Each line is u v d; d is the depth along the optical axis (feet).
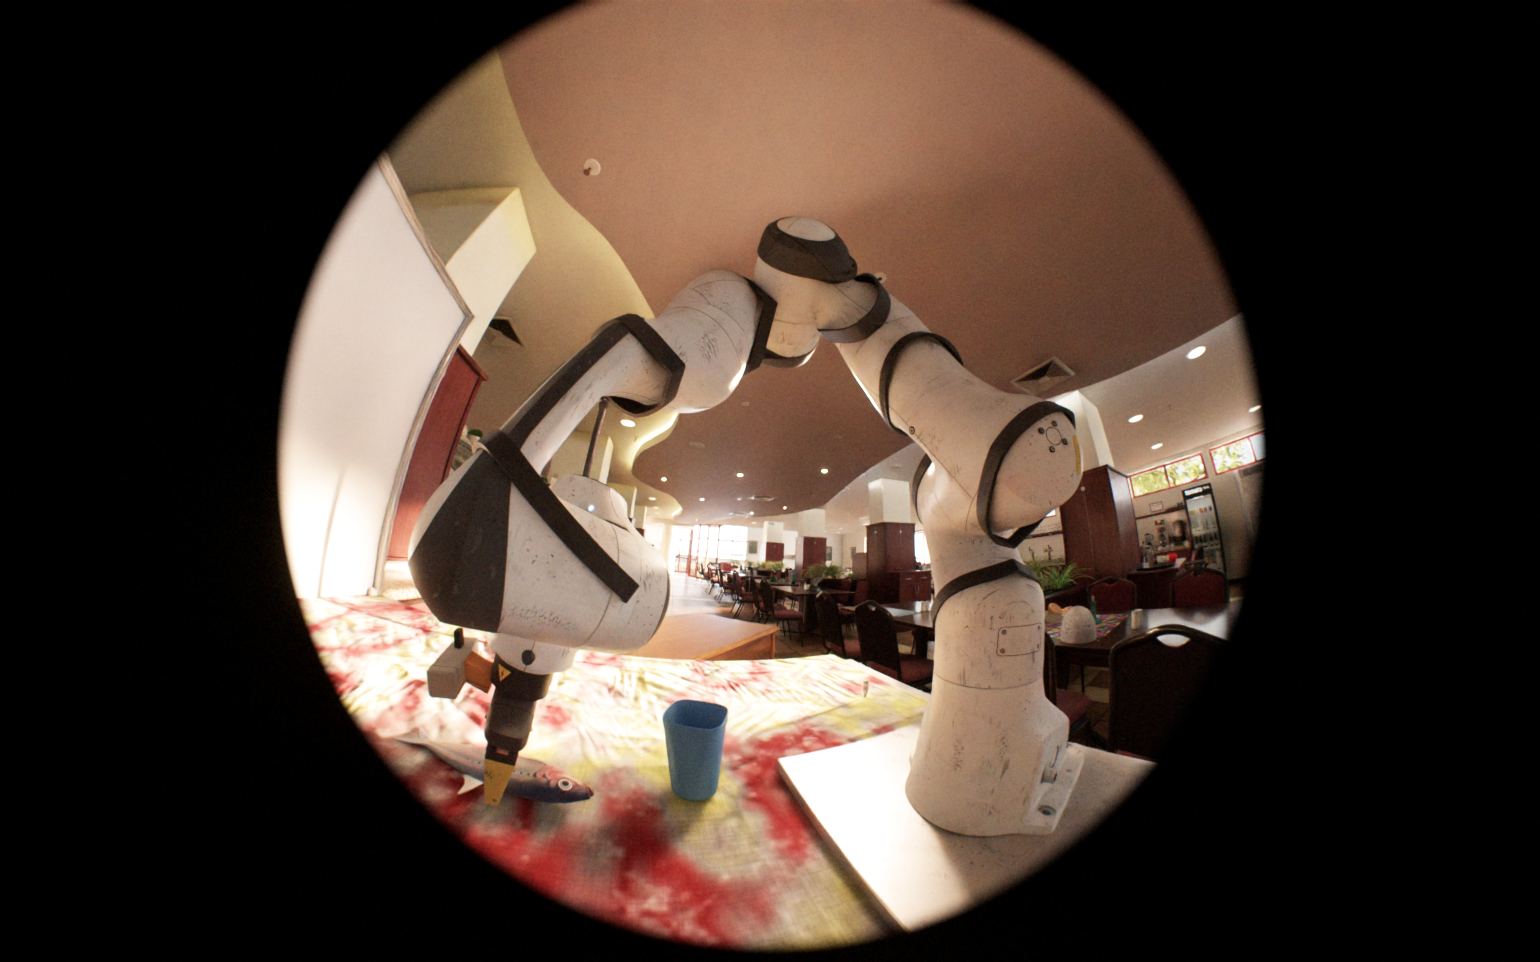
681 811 0.588
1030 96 1.464
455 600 0.302
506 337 6.811
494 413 11.863
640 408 0.911
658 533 57.841
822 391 8.393
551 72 1.489
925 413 0.875
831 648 7.677
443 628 1.342
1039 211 2.769
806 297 1.064
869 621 5.800
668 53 1.608
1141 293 3.172
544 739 0.762
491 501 0.376
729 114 2.353
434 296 1.663
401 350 1.459
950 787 0.509
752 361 1.108
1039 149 1.991
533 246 4.316
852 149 2.692
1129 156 1.439
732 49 1.632
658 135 2.534
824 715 1.340
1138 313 3.590
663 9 1.147
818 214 3.659
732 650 4.211
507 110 1.961
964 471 0.727
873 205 3.408
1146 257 2.533
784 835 0.522
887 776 0.732
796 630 15.357
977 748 0.526
